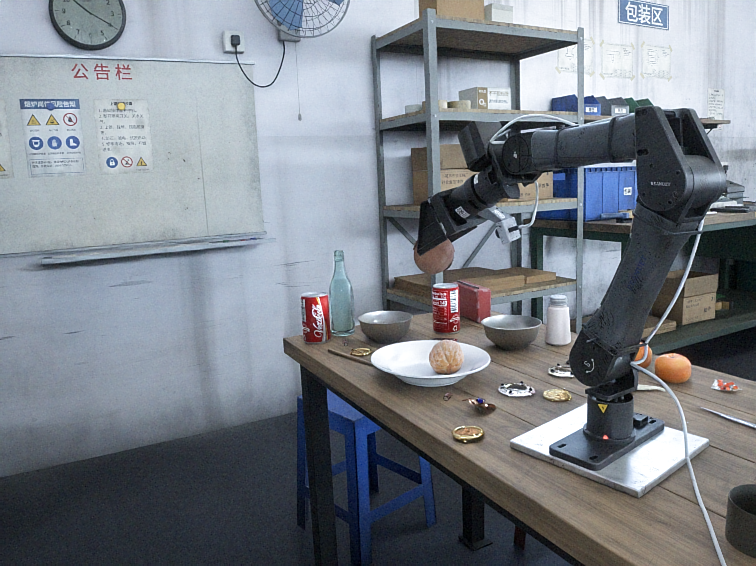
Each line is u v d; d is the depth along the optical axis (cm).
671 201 64.5
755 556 55.9
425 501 186.0
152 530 192.0
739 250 373.8
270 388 281.8
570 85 346.8
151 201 244.3
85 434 244.8
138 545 183.8
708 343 368.1
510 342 125.7
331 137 279.9
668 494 68.5
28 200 222.8
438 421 93.1
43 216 225.9
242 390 275.3
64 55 221.4
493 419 92.8
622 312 73.7
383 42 272.6
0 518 201.0
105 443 249.1
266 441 257.4
